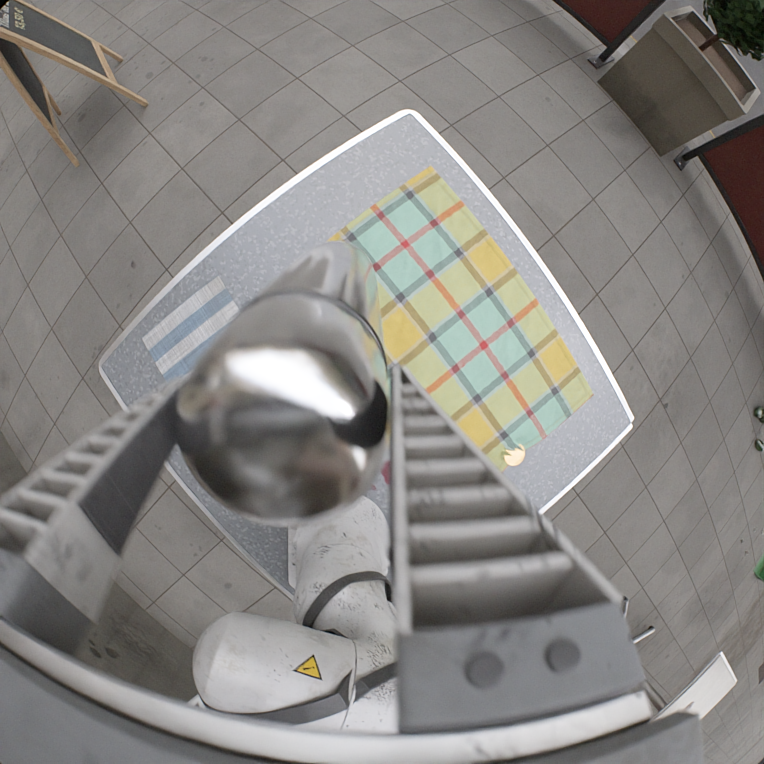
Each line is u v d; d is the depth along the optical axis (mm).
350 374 88
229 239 520
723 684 843
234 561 1328
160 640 1255
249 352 81
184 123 1120
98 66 785
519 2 1140
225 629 232
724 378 1438
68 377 1190
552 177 1263
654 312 1359
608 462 1411
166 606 1329
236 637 228
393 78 1169
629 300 1343
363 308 137
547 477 603
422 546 53
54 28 527
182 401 84
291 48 1113
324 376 83
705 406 1440
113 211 1136
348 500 96
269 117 1153
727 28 463
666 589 1558
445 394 572
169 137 1121
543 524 51
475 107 1208
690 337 1390
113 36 981
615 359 1363
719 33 515
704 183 1319
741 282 1395
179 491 1280
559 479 606
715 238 1354
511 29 1163
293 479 88
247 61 1105
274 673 211
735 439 1491
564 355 581
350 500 97
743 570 1659
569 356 582
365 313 134
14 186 1039
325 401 83
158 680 1059
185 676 1193
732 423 1475
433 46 1158
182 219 1173
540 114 1228
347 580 360
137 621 1233
